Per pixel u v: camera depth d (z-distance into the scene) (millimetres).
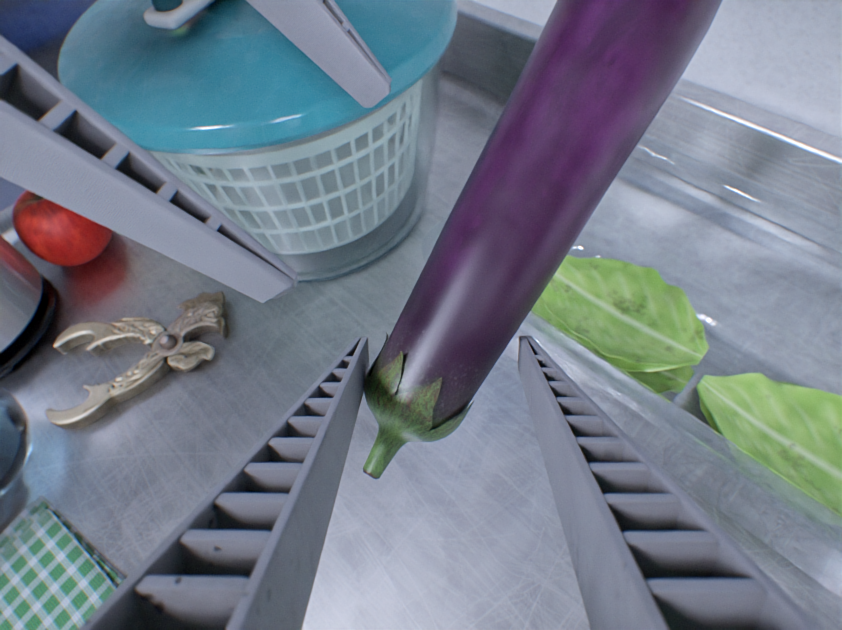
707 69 399
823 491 283
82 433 358
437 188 472
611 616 76
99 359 392
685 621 69
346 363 152
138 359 390
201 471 337
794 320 369
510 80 509
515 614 279
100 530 319
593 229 431
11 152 83
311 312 403
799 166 370
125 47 300
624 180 461
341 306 404
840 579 276
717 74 396
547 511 308
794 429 307
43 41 959
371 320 395
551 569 290
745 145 388
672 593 67
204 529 85
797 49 349
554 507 309
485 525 306
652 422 334
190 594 69
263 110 270
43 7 932
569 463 102
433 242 435
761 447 300
